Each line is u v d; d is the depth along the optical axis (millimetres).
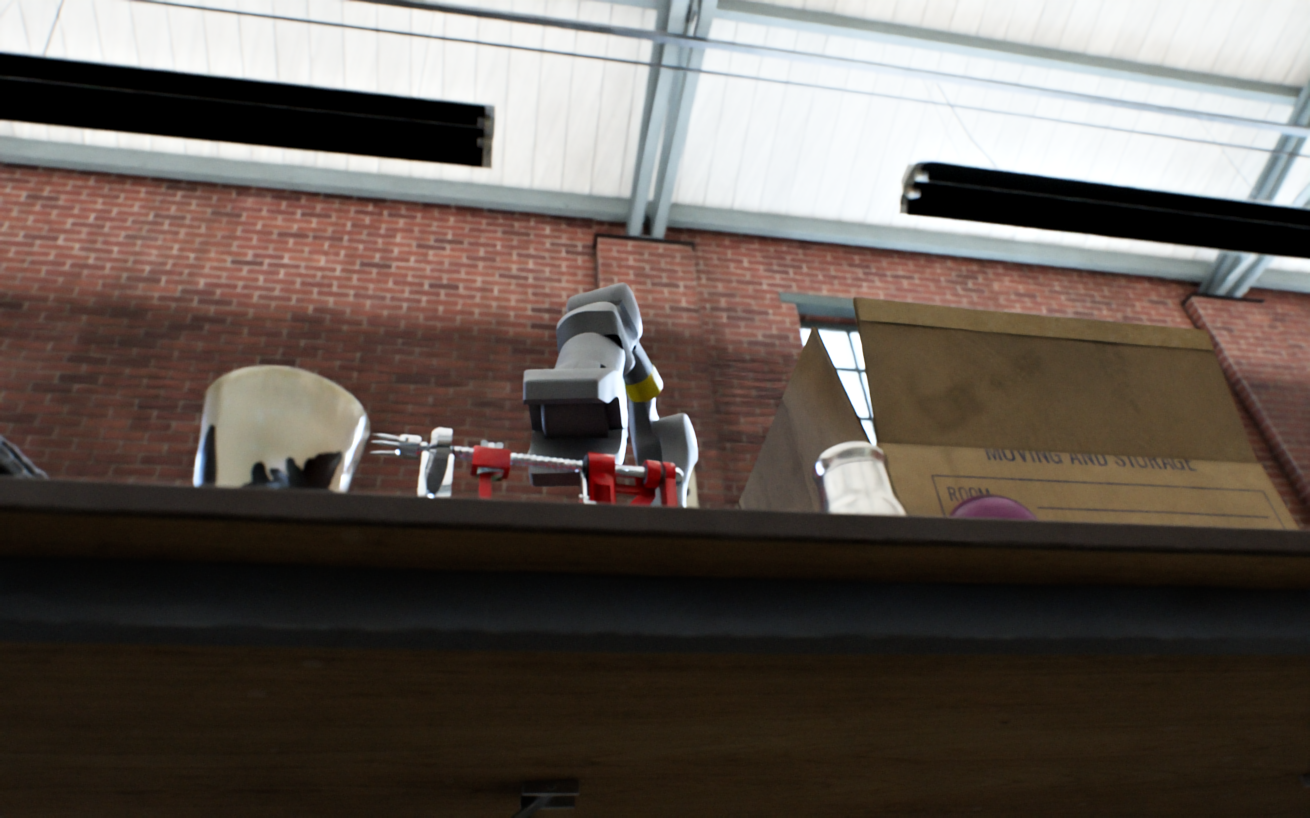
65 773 630
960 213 4441
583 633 446
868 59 5688
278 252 5342
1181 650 522
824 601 483
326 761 646
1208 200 4536
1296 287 6906
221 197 5540
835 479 571
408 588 443
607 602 459
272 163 5588
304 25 5179
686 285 5658
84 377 4536
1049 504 694
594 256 5823
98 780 644
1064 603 510
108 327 4761
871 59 5690
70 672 512
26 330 4656
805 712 640
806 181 6102
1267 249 4780
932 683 617
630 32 4678
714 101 5722
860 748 708
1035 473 712
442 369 5002
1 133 5301
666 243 5884
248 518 409
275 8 5110
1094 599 516
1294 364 6335
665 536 446
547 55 5442
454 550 441
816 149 5983
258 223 5464
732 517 458
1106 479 722
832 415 761
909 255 6461
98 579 417
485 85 5495
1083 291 6582
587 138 5757
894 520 476
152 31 5097
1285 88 6081
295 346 4913
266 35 5184
